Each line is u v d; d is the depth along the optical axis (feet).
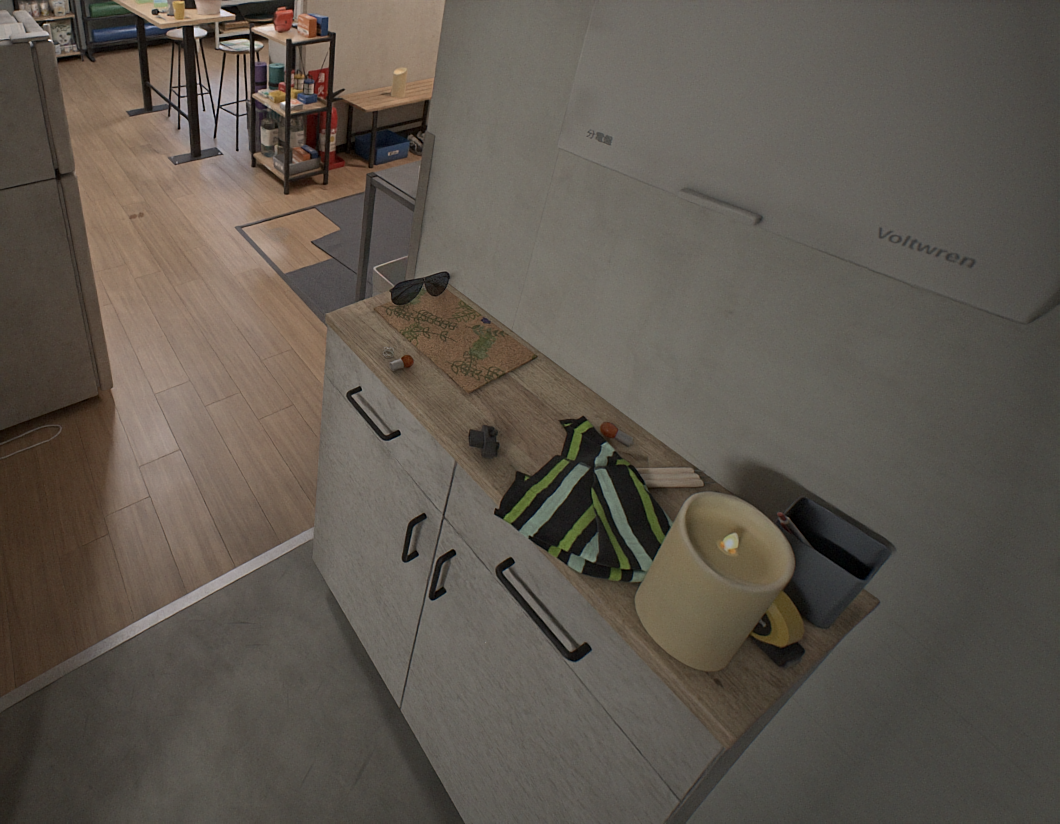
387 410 3.528
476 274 3.948
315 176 12.636
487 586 3.035
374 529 4.050
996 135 1.643
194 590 5.288
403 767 4.255
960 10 1.646
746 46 2.048
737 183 2.162
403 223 10.836
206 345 8.094
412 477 3.446
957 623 2.235
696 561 2.017
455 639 3.436
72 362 6.779
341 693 4.621
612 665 2.413
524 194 3.436
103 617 5.110
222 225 10.901
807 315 2.357
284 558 5.531
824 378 2.362
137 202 11.727
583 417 3.105
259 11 24.492
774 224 2.093
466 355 3.554
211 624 5.050
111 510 5.977
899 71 1.759
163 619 5.084
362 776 4.215
